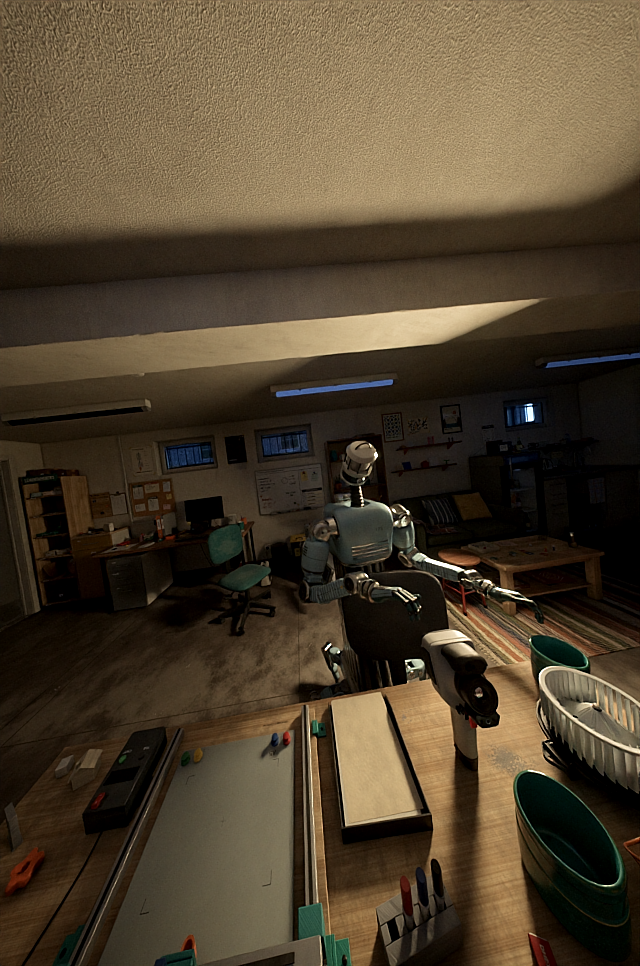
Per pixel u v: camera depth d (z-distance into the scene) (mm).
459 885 333
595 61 480
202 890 347
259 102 478
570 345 1995
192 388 1885
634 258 964
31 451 2916
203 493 3178
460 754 462
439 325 1047
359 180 632
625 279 964
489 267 927
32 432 2513
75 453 3059
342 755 487
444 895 301
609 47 465
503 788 421
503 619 1705
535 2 407
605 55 474
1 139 483
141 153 529
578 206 783
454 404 3362
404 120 530
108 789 458
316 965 259
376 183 644
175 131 503
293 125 516
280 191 634
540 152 622
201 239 734
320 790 449
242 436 3185
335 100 488
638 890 313
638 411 2889
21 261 731
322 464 3268
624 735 405
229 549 2281
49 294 829
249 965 263
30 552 2760
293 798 431
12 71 409
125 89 442
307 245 798
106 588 2503
